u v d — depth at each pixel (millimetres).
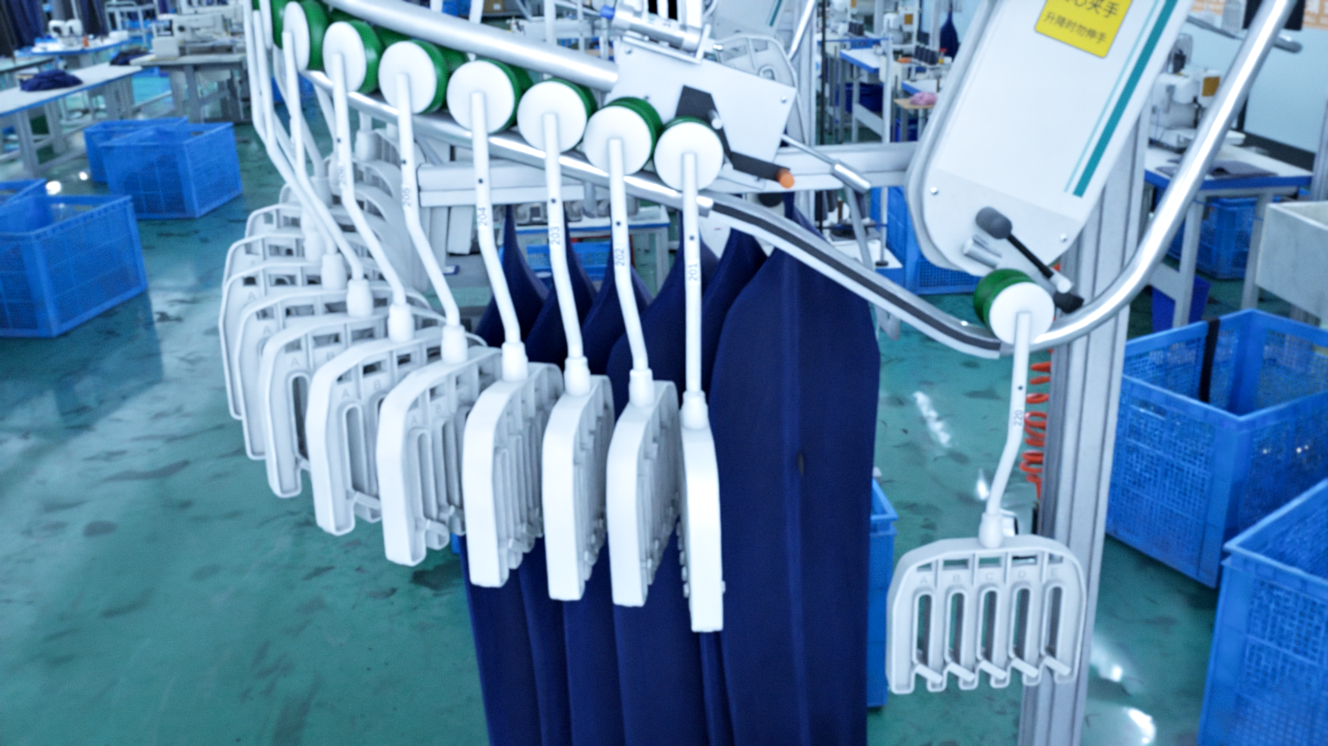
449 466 1071
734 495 1553
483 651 1619
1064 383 1365
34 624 3209
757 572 1614
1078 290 1307
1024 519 3586
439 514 1077
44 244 5786
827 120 10869
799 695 1746
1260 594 2381
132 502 3892
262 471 4086
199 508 3835
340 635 3111
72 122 12074
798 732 1754
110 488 3998
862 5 13367
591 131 965
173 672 2977
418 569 3421
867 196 7835
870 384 1657
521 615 1654
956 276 5715
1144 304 5502
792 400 1566
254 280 1245
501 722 1682
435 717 2772
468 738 2696
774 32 2951
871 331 1629
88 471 4133
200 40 11161
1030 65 1033
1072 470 1397
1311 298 3260
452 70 975
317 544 3582
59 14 12640
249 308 1109
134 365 5158
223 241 7236
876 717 2720
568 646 1610
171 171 7747
